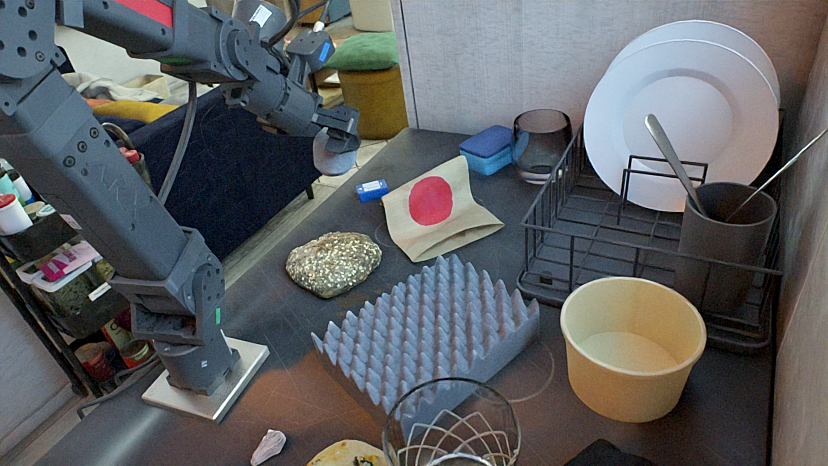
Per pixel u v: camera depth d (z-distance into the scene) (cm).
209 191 201.0
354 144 75.6
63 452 52.1
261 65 58.0
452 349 50.8
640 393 43.8
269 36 61.3
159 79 393.7
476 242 69.9
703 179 58.4
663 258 62.2
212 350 52.7
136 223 43.4
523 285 61.8
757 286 54.4
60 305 147.7
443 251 69.2
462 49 86.6
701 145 62.5
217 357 53.5
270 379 56.0
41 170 37.8
